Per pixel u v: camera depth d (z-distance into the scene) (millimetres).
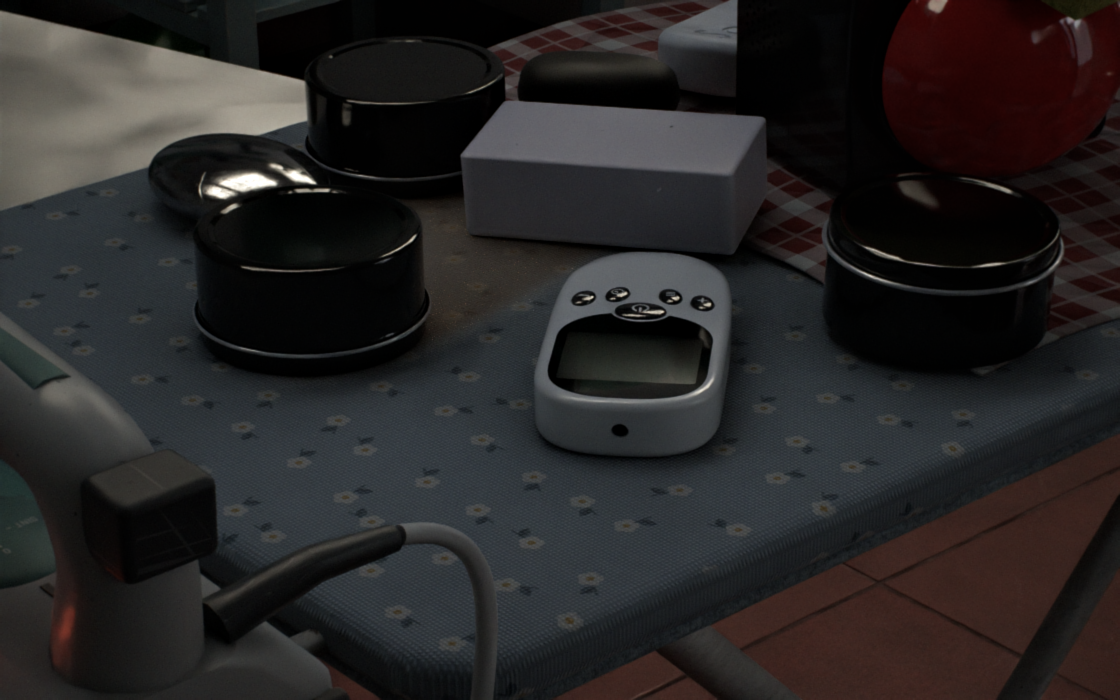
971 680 2254
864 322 948
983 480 912
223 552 851
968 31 1017
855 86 1049
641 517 862
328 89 1077
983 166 1049
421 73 1093
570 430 893
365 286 936
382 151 1073
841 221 953
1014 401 930
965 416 921
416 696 798
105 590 655
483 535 852
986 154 1041
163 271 1025
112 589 655
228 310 943
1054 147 1048
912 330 939
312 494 875
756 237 1046
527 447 903
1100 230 1053
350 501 871
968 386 940
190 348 968
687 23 1188
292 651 707
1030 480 2550
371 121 1067
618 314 942
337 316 937
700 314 942
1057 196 1083
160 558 647
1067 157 1117
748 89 1115
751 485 880
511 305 998
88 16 3332
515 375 949
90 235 1054
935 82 1024
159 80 1469
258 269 929
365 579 829
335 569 704
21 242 1048
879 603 2360
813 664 2276
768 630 2323
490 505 869
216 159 1048
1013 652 2293
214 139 1065
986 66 1018
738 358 960
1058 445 933
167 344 971
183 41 3109
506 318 988
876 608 2353
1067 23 1022
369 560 713
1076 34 1024
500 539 850
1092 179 1098
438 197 1085
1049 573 2403
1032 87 1022
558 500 871
